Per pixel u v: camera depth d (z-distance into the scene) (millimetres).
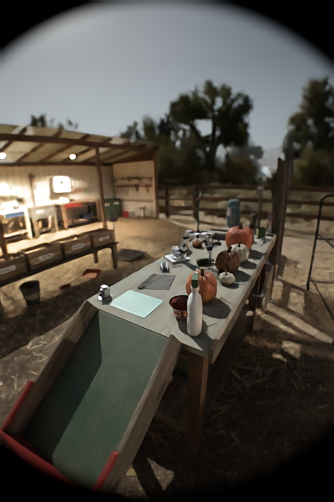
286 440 1118
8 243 5740
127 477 991
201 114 29319
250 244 1829
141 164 8268
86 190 8170
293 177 17331
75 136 5136
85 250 3268
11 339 2085
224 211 7265
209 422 1298
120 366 887
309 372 1591
